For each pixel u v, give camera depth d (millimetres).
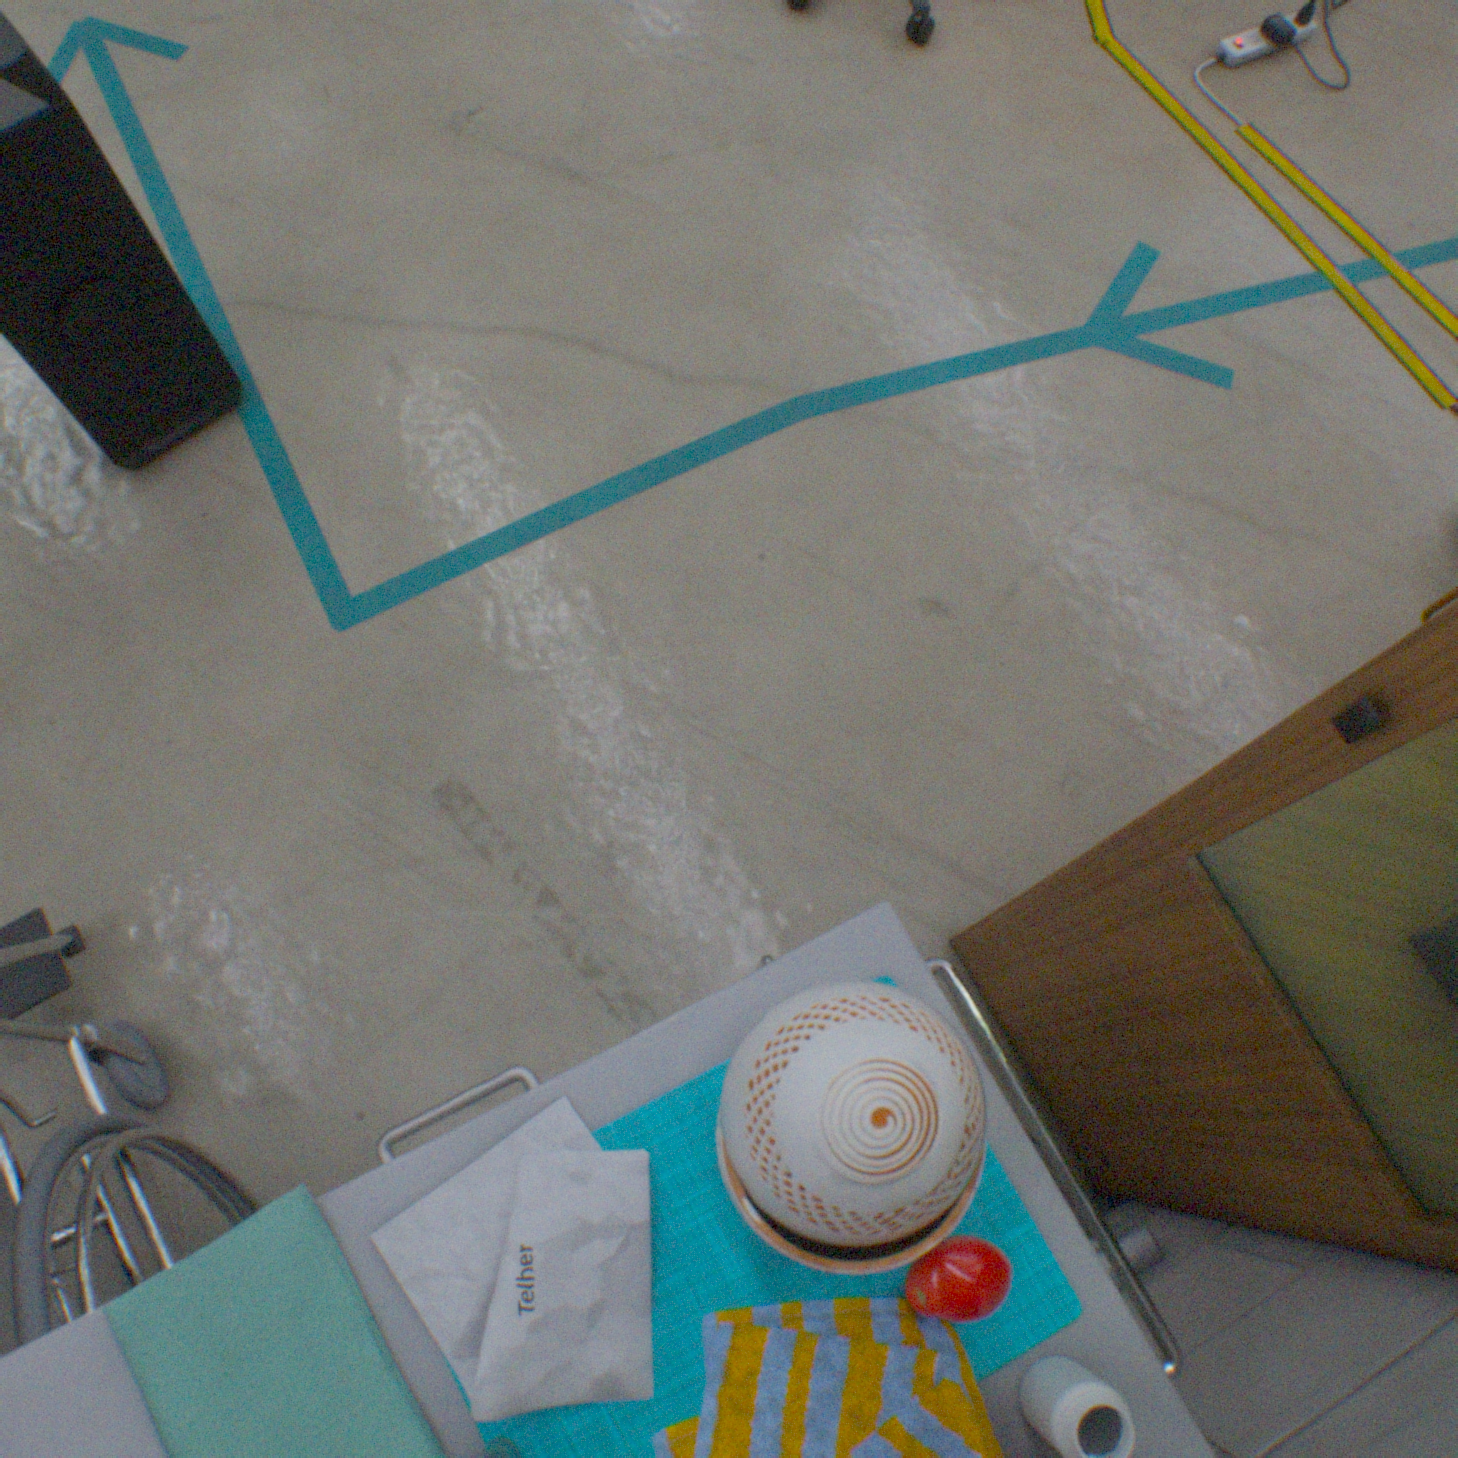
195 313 1651
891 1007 557
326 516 1810
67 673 1713
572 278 1981
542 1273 633
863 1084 507
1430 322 1983
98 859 1611
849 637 1743
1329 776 646
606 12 2235
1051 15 2252
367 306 1959
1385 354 1954
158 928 1578
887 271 1993
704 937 1585
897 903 1603
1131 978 1055
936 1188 518
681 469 1843
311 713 1693
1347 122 2161
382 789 1654
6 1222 993
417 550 1789
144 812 1637
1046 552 1798
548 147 2095
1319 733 637
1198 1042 977
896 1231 531
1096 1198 1450
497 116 2125
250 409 1882
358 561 1782
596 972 1567
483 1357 608
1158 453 1868
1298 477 1857
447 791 1654
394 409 1882
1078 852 1630
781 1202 535
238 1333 636
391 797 1650
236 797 1647
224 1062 1516
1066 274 2000
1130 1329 649
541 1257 637
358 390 1895
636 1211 659
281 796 1648
